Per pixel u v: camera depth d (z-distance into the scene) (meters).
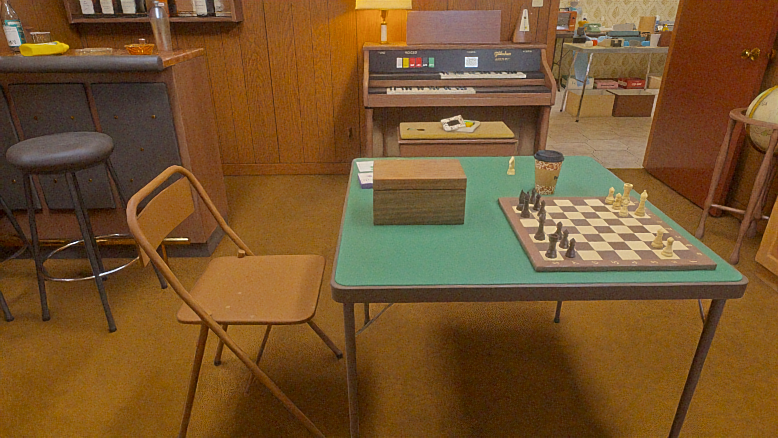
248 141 3.589
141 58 1.973
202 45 3.303
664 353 1.837
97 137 1.890
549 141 4.486
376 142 3.161
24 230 2.431
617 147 4.296
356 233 1.187
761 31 2.549
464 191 1.191
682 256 1.043
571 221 1.208
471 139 2.602
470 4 3.213
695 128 3.098
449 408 1.600
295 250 2.600
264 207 3.132
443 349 1.867
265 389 1.683
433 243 1.137
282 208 3.115
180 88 2.193
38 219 2.407
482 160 1.702
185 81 2.249
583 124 5.059
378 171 1.224
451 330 1.972
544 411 1.586
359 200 1.378
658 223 1.194
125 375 1.750
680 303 2.132
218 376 1.742
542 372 1.750
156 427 1.538
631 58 7.137
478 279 0.992
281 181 3.568
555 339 1.916
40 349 1.883
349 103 3.479
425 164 1.272
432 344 1.894
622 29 5.077
